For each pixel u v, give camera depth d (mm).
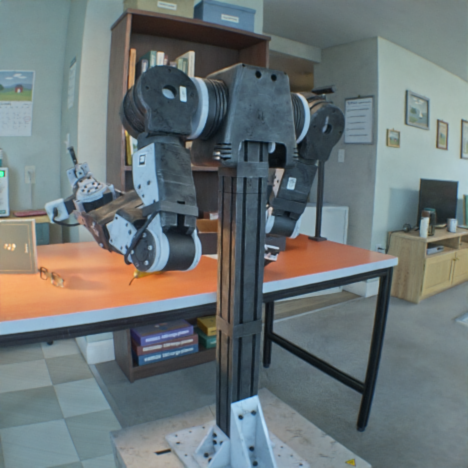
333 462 738
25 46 2076
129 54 1625
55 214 655
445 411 1574
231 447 712
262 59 2005
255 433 735
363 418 1477
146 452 759
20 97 2130
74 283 968
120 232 545
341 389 1844
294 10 2520
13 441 1273
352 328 2606
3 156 2145
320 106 668
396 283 3239
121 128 1633
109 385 1809
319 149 711
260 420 715
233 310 665
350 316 2826
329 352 2254
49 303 816
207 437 750
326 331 2560
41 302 817
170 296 910
